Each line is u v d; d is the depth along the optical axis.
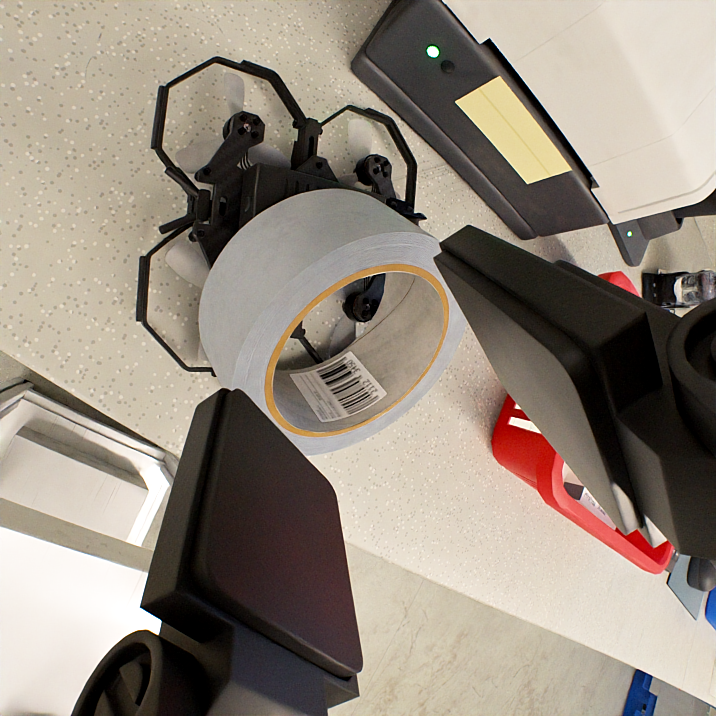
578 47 0.180
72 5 0.174
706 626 0.685
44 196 0.172
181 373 0.208
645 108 0.192
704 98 0.193
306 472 0.076
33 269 0.172
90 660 0.268
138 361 0.197
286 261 0.141
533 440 0.282
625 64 0.178
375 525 0.271
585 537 0.417
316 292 0.143
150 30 0.192
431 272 0.166
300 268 0.136
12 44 0.163
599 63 0.183
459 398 0.308
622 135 0.210
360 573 1.387
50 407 0.809
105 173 0.186
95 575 0.271
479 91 0.224
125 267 0.193
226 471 0.053
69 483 0.735
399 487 0.281
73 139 0.177
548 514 0.376
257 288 0.142
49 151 0.172
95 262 0.185
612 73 0.184
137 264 0.196
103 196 0.186
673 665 0.600
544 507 0.371
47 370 0.176
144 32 0.190
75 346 0.182
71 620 0.262
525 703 1.963
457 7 0.185
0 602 0.241
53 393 0.924
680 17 0.171
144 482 0.857
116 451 0.869
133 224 0.194
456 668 1.663
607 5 0.162
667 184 0.224
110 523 0.773
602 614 0.453
